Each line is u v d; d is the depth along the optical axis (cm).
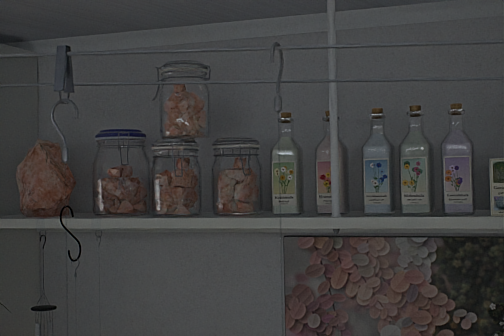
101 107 209.9
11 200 204.1
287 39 192.3
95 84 70.7
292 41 191.9
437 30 180.0
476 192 176.4
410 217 146.8
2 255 200.0
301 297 186.2
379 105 184.3
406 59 182.3
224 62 197.9
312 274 185.4
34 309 172.3
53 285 213.9
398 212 169.5
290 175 162.1
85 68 211.8
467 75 177.5
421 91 181.0
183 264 200.7
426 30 180.9
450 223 144.2
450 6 177.7
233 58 197.1
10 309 202.4
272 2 175.0
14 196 205.3
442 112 179.3
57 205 186.7
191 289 199.8
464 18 177.7
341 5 179.3
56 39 212.2
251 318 194.1
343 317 182.7
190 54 201.2
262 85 194.3
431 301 175.9
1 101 201.3
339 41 187.9
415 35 181.7
